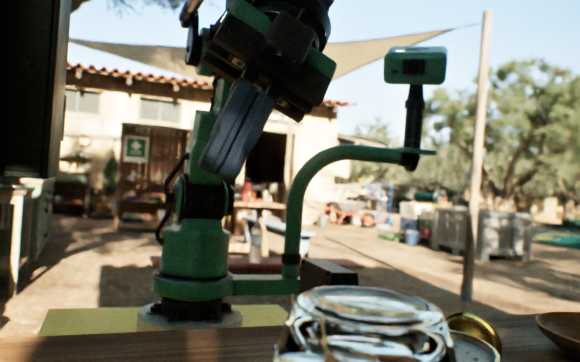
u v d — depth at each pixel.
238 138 0.286
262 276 0.761
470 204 4.714
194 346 0.345
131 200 7.970
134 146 8.129
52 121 0.323
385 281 5.397
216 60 0.317
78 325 0.736
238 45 0.295
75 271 4.726
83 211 9.830
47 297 3.774
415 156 0.785
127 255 5.792
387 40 5.293
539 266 7.457
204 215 0.665
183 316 0.642
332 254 7.101
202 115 0.638
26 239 4.335
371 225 11.759
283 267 0.766
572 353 0.363
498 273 6.523
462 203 20.556
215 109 0.666
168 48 6.093
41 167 0.316
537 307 4.678
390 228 12.083
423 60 0.714
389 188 19.124
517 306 4.662
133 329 0.737
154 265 3.108
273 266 3.380
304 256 5.661
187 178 0.663
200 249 0.647
